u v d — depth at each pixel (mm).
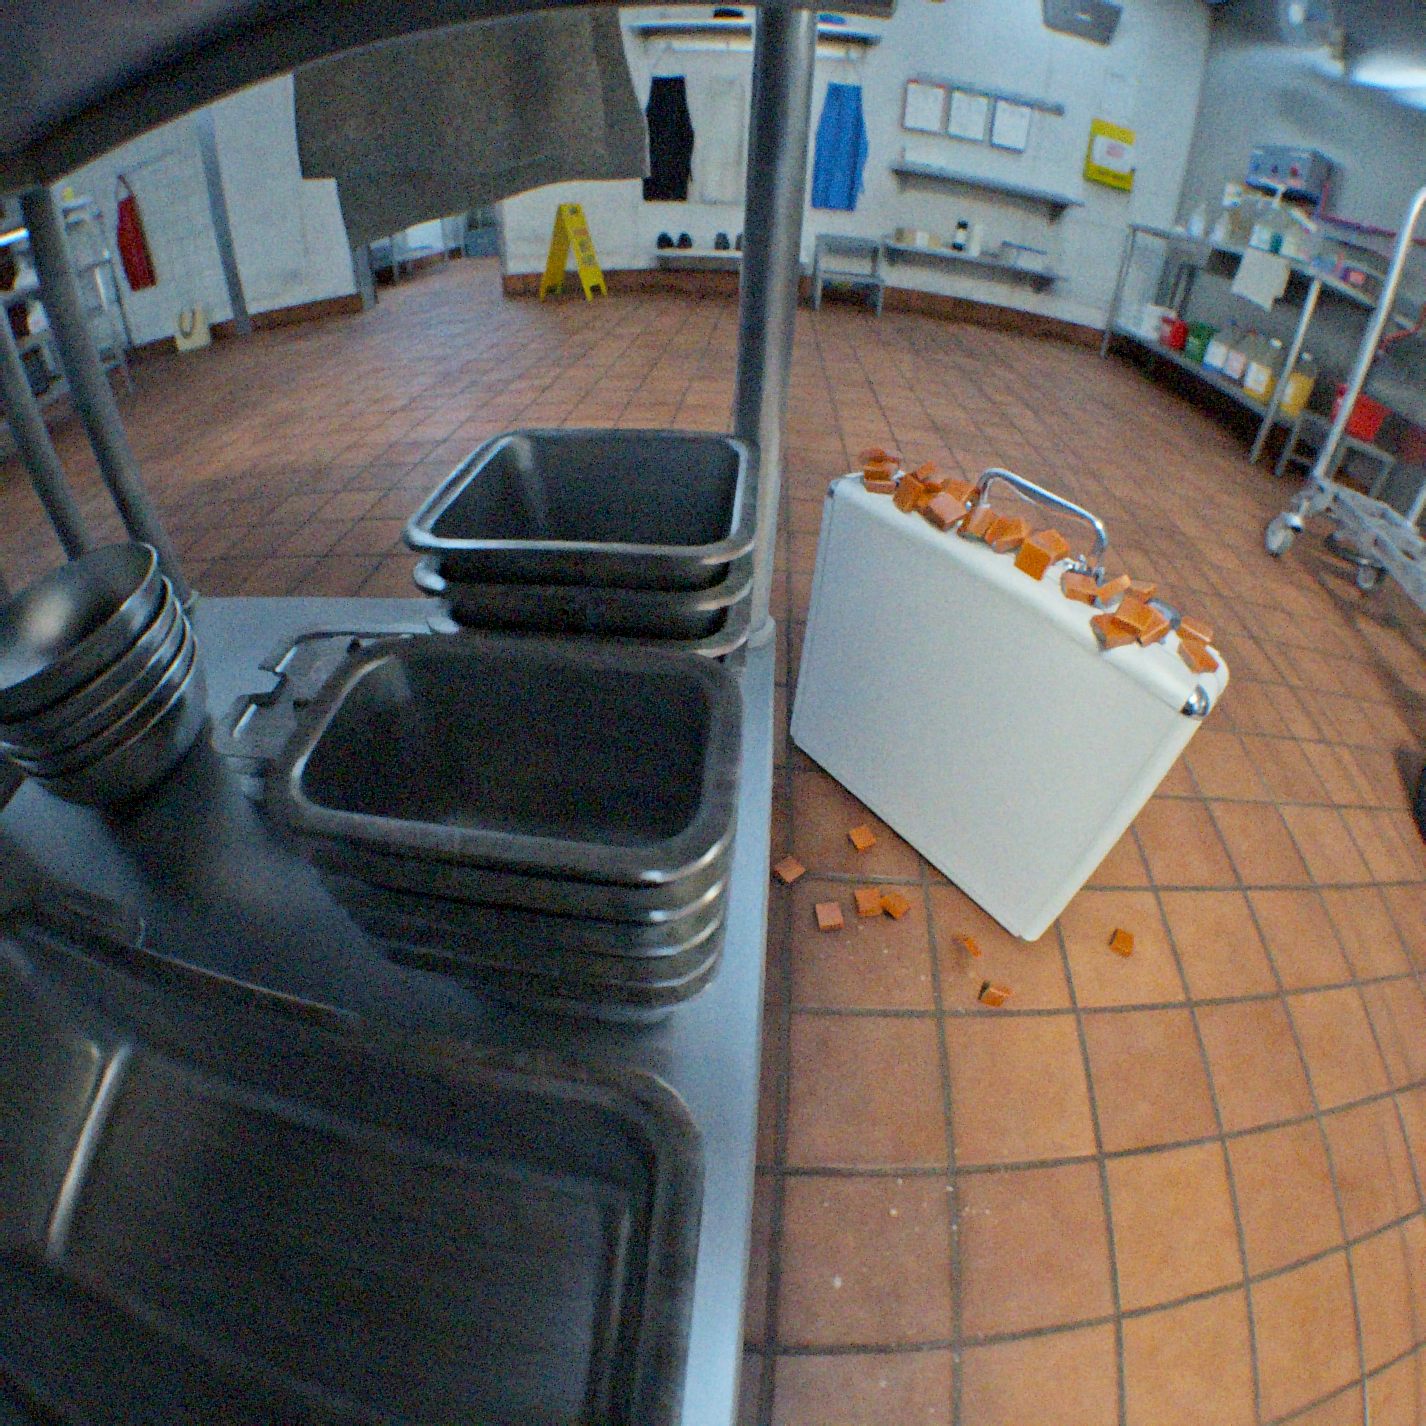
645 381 2042
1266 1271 377
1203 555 1393
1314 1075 514
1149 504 1589
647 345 2456
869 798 766
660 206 3275
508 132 388
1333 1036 543
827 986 630
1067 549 487
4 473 2054
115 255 3113
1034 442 1847
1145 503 1590
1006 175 2895
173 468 1681
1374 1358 269
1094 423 2130
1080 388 2556
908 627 602
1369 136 1220
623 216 3327
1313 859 733
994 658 534
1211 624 1156
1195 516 1579
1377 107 1099
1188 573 1309
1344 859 730
